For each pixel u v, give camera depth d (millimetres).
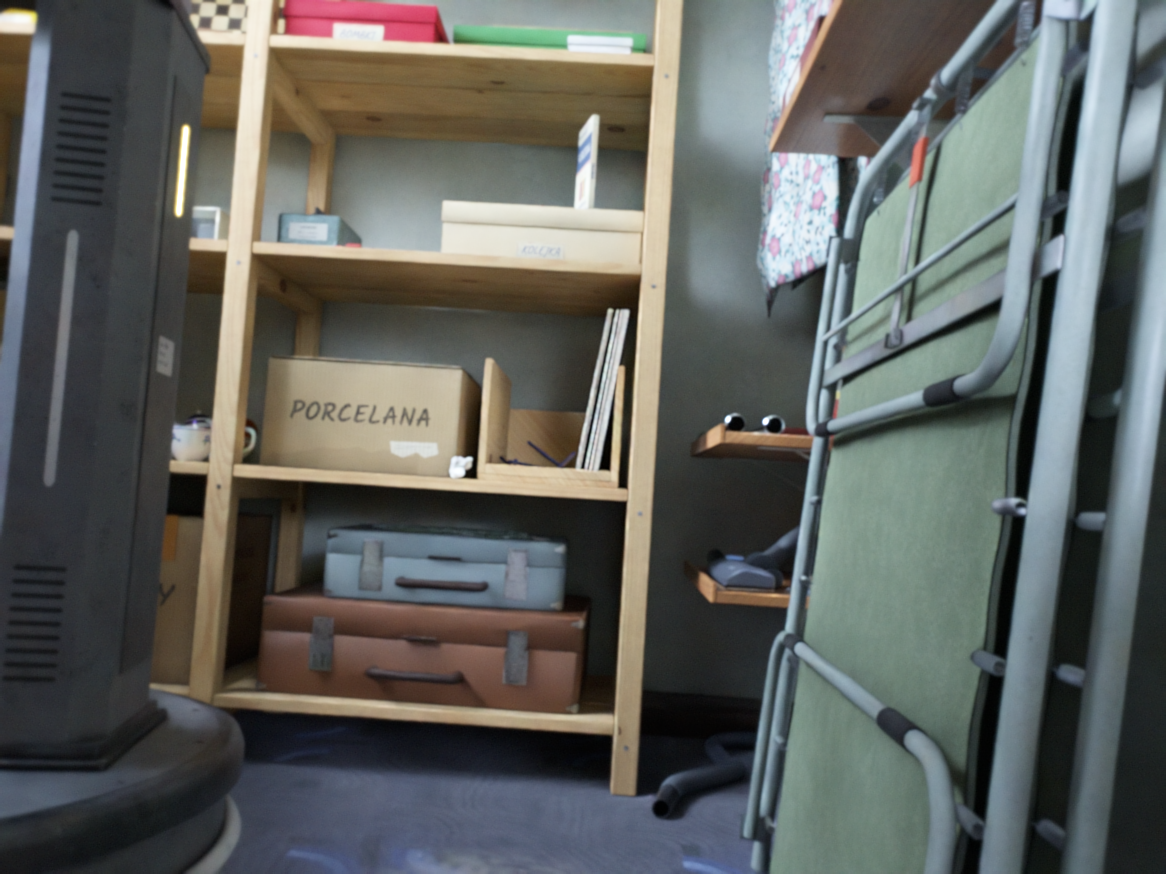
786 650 1247
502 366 2084
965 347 768
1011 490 655
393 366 1718
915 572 793
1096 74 600
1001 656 740
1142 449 579
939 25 996
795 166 1597
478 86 1803
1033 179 627
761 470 2052
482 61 1696
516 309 2034
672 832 1429
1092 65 604
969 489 710
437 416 1710
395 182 2118
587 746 1882
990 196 769
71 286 769
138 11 790
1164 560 748
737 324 2074
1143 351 586
